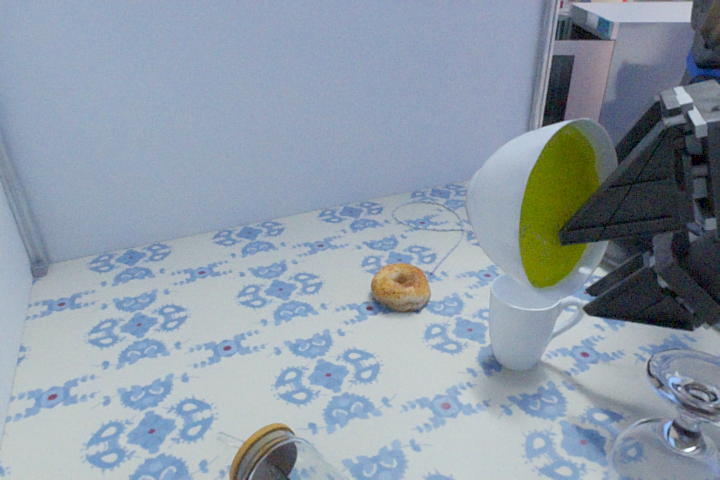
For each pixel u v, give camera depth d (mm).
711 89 333
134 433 561
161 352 675
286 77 902
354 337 694
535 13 1048
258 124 918
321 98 944
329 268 847
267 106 911
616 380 617
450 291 784
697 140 307
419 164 1092
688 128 314
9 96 753
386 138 1034
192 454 536
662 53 1400
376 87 978
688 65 663
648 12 1563
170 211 922
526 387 610
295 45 885
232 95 879
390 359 656
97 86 793
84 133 813
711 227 303
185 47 818
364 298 772
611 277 592
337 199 1049
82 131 811
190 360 661
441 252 886
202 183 923
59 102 782
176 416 581
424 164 1097
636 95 1459
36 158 801
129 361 661
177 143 876
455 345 677
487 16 1007
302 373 637
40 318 744
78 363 660
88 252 895
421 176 1107
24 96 761
